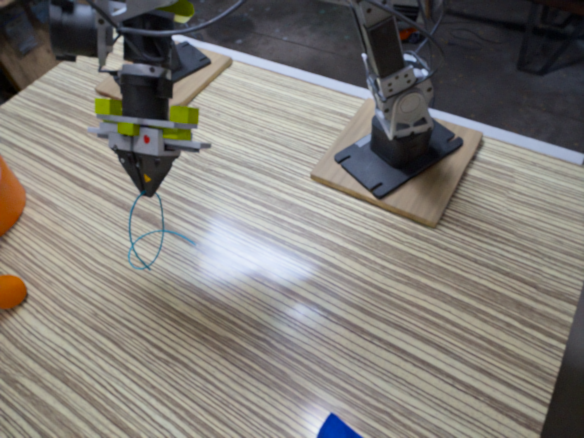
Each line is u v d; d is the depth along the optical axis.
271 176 0.804
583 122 1.879
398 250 0.683
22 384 0.616
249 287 0.672
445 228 0.698
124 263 0.722
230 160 0.839
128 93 0.504
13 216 0.786
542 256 0.651
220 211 0.767
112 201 0.808
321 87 0.943
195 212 0.771
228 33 2.597
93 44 0.474
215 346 0.621
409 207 0.710
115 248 0.743
